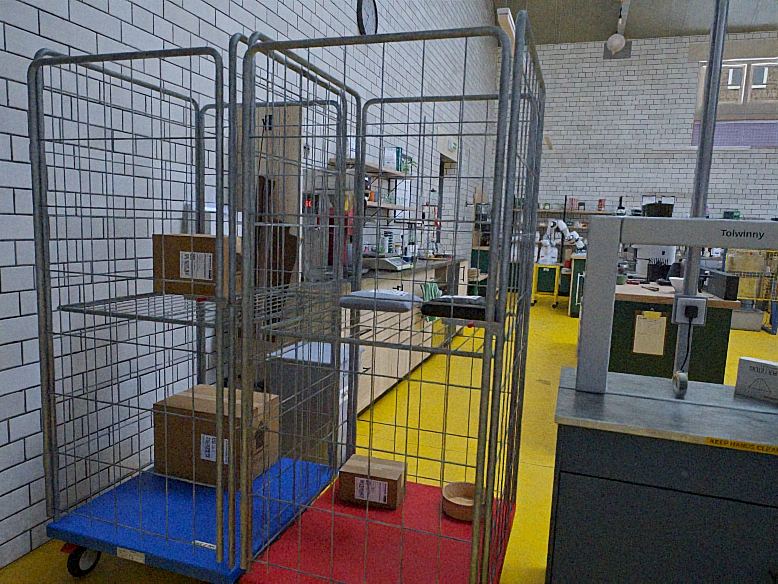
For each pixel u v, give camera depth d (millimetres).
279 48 1414
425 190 6757
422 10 6070
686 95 10018
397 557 1766
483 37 9443
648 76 10176
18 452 1975
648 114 10245
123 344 2398
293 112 2923
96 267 2232
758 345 6571
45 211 1758
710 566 1427
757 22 9413
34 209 1730
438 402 3976
